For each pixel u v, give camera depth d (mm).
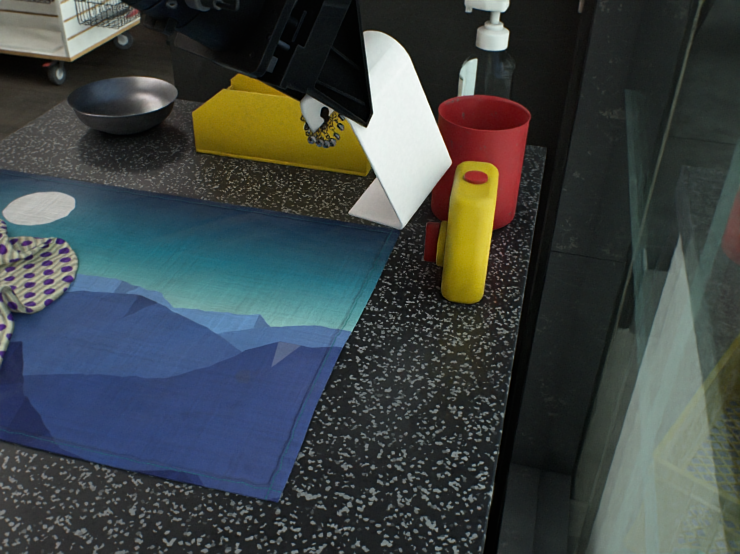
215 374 536
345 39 488
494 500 1458
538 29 1031
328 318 592
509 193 693
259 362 547
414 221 719
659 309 1233
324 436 492
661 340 2035
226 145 816
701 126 3225
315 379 534
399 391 528
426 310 605
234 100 784
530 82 1072
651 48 665
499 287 634
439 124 682
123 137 857
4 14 3624
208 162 811
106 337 567
